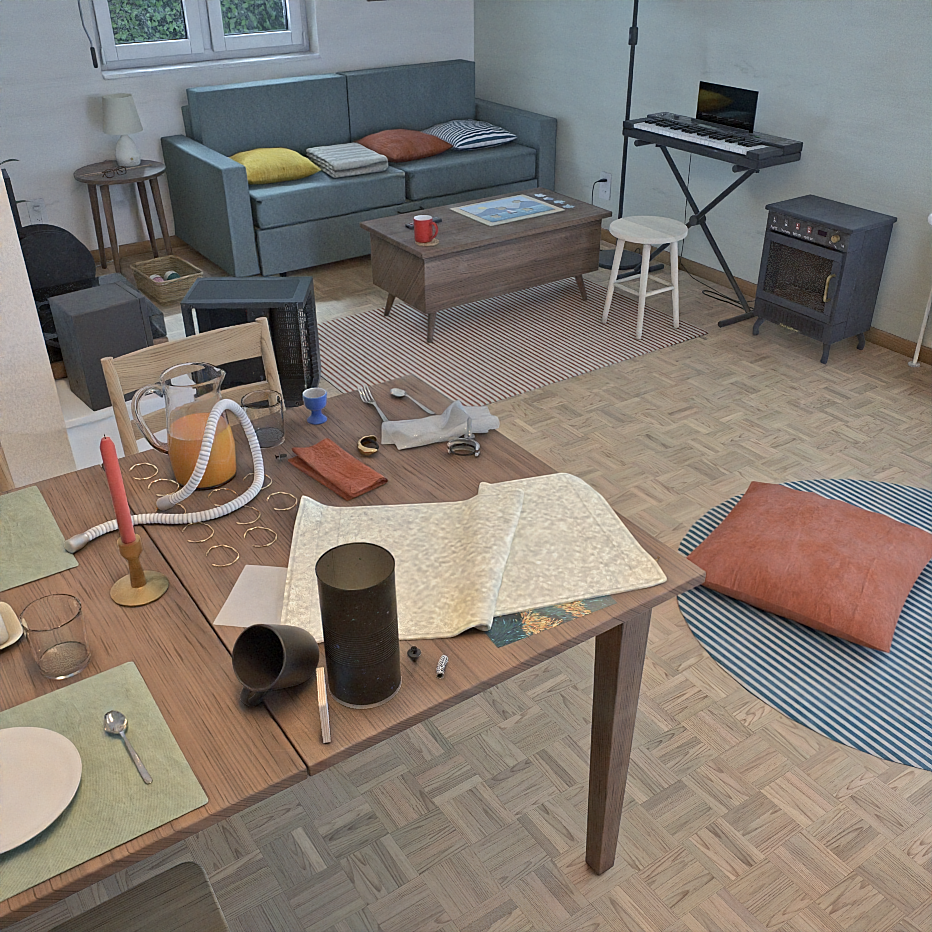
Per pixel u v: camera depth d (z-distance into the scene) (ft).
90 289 8.589
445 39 18.874
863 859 6.336
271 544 5.240
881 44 12.224
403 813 6.683
